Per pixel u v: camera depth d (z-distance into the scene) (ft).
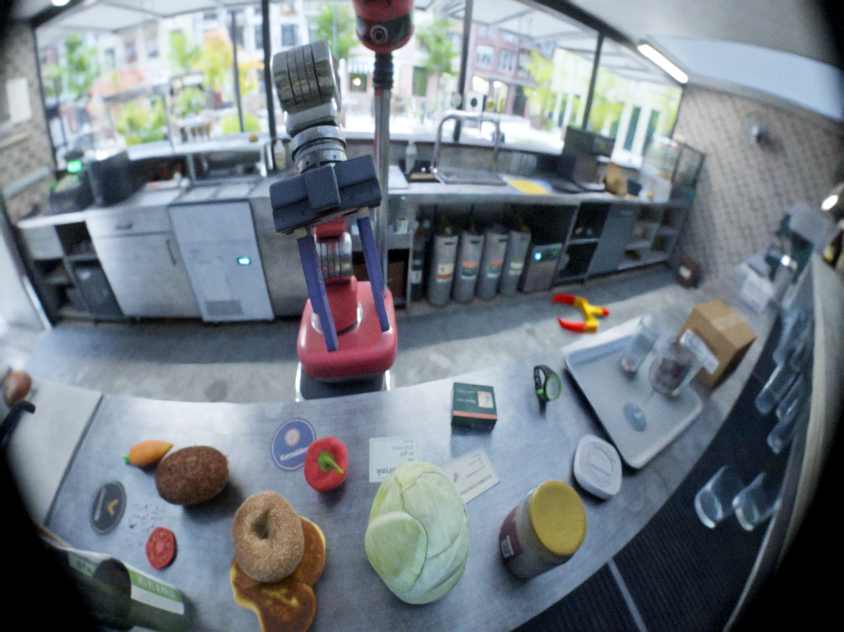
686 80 8.015
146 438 1.116
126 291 4.345
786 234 3.308
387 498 0.906
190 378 4.273
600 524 1.067
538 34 9.104
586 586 0.818
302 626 0.635
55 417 0.814
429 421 1.641
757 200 5.768
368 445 1.473
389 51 1.827
